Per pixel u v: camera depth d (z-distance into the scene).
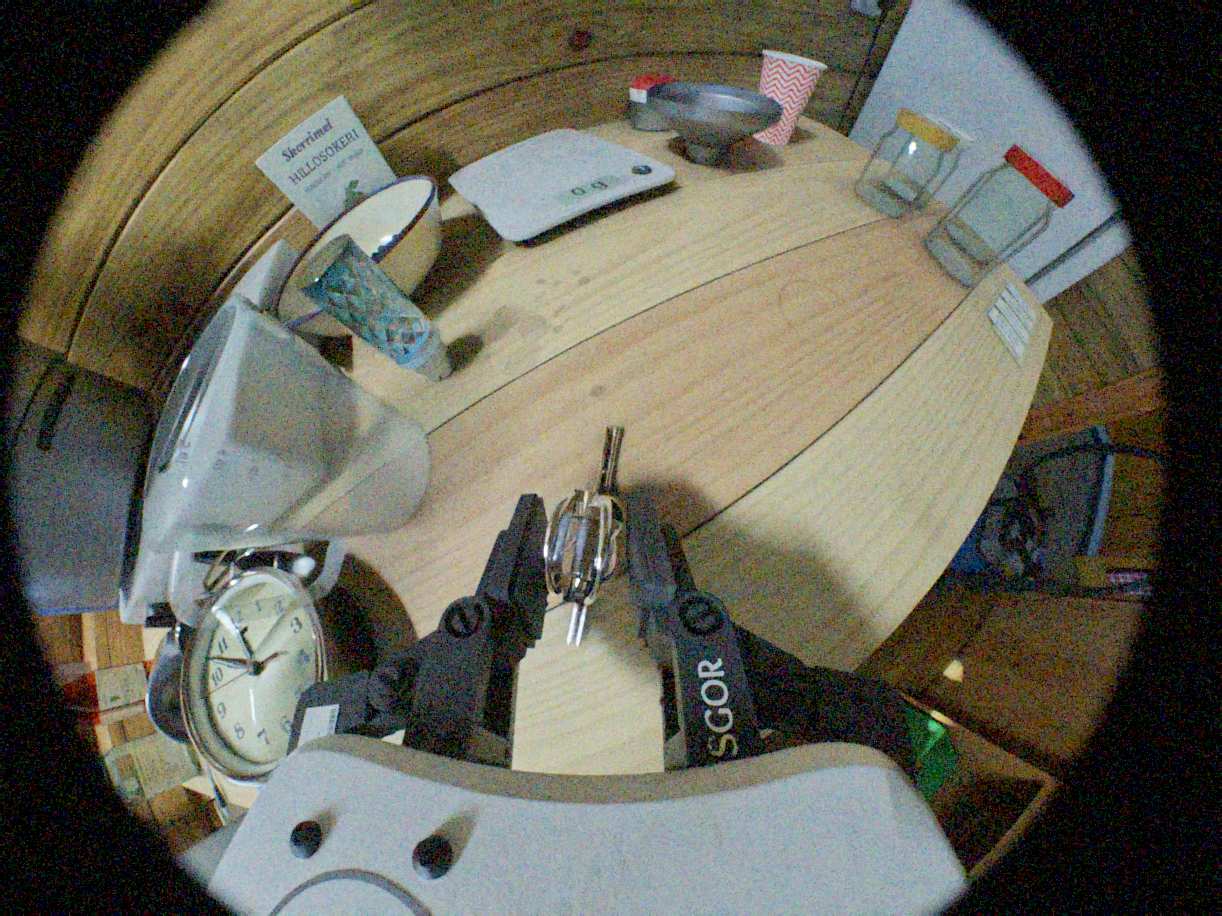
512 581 0.056
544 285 0.168
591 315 0.156
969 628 0.585
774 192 0.178
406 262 0.133
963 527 0.091
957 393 0.111
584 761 0.093
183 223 0.096
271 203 0.150
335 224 0.156
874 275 0.143
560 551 0.073
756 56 0.186
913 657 0.632
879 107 0.229
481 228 0.202
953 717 0.385
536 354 0.153
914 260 0.143
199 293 0.153
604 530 0.068
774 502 0.116
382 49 0.095
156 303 0.117
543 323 0.159
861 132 0.300
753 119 0.128
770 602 0.104
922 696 0.556
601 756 0.093
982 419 0.102
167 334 0.146
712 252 0.161
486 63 0.147
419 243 0.133
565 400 0.143
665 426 0.133
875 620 0.091
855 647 0.090
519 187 0.186
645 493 0.081
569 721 0.100
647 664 0.105
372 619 0.124
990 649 0.448
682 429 0.131
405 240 0.122
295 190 0.125
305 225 0.194
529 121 0.225
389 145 0.179
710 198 0.180
